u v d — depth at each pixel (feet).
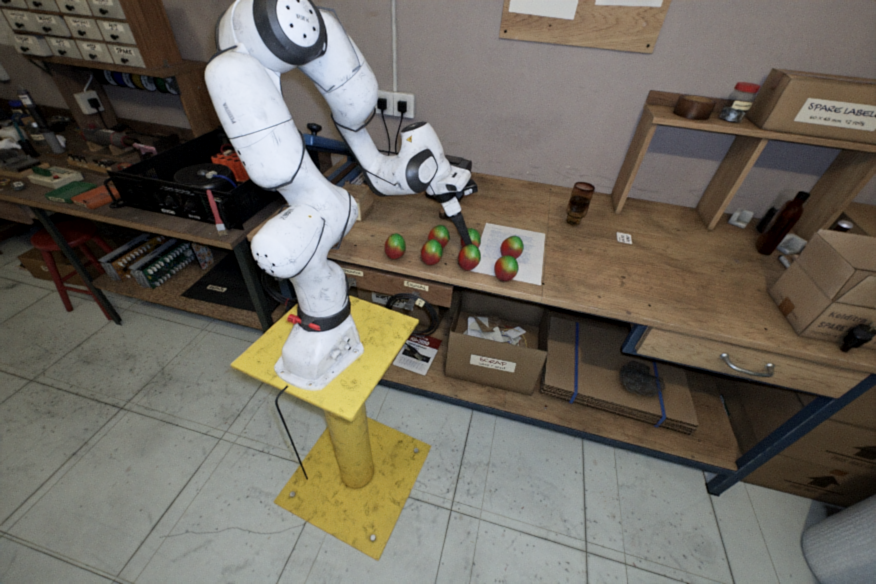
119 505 4.445
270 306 5.739
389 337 3.226
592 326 5.885
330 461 4.940
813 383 3.352
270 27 1.763
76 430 5.096
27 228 8.173
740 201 4.863
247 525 4.366
